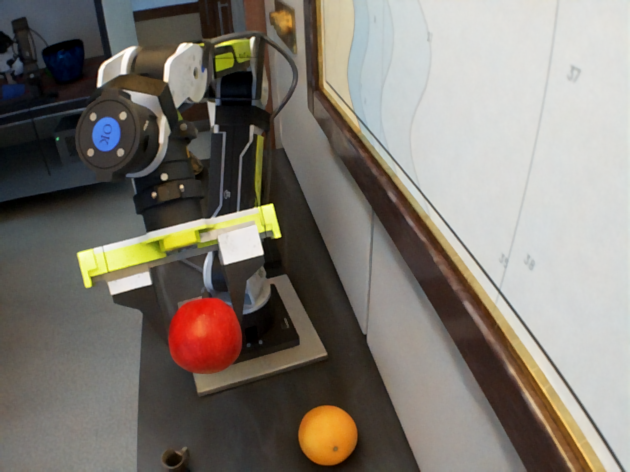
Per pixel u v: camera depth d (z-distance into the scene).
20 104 2.220
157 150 0.382
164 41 3.199
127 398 1.685
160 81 0.368
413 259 0.401
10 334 1.961
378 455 0.598
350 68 0.534
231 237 0.429
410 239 0.401
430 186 0.379
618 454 0.190
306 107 0.922
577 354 0.222
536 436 0.242
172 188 0.399
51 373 1.781
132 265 0.416
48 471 1.423
